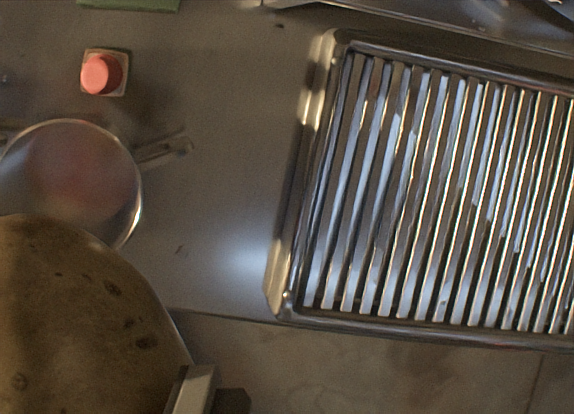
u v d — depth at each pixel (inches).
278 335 55.36
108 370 5.58
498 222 19.65
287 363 55.64
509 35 15.15
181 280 19.61
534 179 20.60
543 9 15.21
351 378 56.46
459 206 19.56
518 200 19.68
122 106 19.06
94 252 6.26
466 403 58.06
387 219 19.20
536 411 59.10
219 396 5.57
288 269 18.78
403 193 20.08
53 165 18.77
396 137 19.93
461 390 57.89
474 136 20.24
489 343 19.71
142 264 19.43
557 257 19.99
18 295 5.56
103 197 19.01
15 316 5.45
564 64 20.64
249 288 19.88
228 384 55.14
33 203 18.67
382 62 18.86
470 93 19.25
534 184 20.61
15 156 17.29
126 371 5.69
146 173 19.27
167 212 19.42
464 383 57.87
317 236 18.98
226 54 19.32
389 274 19.33
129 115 19.10
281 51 19.50
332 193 18.94
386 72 19.76
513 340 19.81
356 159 18.96
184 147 16.71
